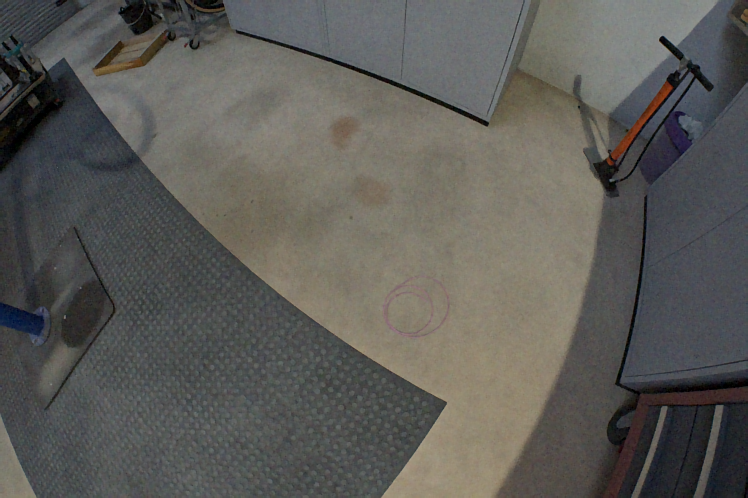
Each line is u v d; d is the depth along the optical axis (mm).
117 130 1259
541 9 1173
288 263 893
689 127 832
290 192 1038
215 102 1329
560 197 1018
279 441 589
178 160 1127
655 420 382
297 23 1350
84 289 768
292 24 1374
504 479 510
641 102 1132
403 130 1200
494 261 890
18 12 2177
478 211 992
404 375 708
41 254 833
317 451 579
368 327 786
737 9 497
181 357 698
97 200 1006
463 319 792
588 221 957
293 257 904
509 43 866
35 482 307
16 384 495
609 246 894
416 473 544
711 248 481
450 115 1252
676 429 310
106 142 1207
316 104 1292
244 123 1237
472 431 605
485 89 1061
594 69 1207
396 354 742
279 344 749
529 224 959
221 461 534
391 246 926
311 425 622
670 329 508
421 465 558
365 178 1070
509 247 915
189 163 1117
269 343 749
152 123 1270
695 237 566
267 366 710
